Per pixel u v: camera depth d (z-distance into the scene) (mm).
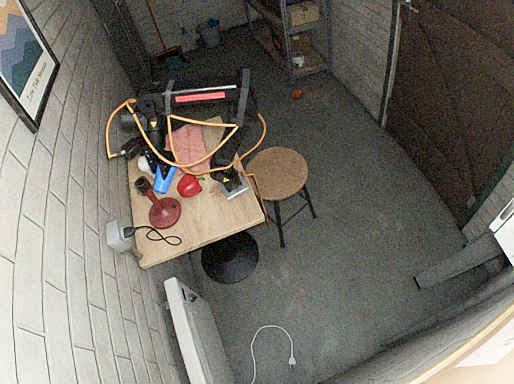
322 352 1351
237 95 691
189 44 3096
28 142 540
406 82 1592
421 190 1748
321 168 1967
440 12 1043
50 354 377
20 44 545
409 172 1835
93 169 874
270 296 1563
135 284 870
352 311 1440
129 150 734
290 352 1379
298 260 1650
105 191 915
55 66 734
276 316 1497
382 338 1329
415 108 1617
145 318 829
